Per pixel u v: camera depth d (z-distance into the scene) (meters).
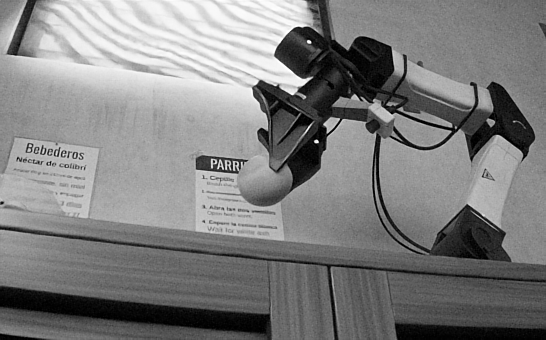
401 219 1.191
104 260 0.486
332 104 0.870
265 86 0.833
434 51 1.577
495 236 0.786
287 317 0.495
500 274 0.579
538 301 0.567
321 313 0.505
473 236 0.756
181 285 0.490
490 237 0.769
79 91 1.195
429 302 0.537
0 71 1.177
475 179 0.874
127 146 1.139
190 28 1.516
